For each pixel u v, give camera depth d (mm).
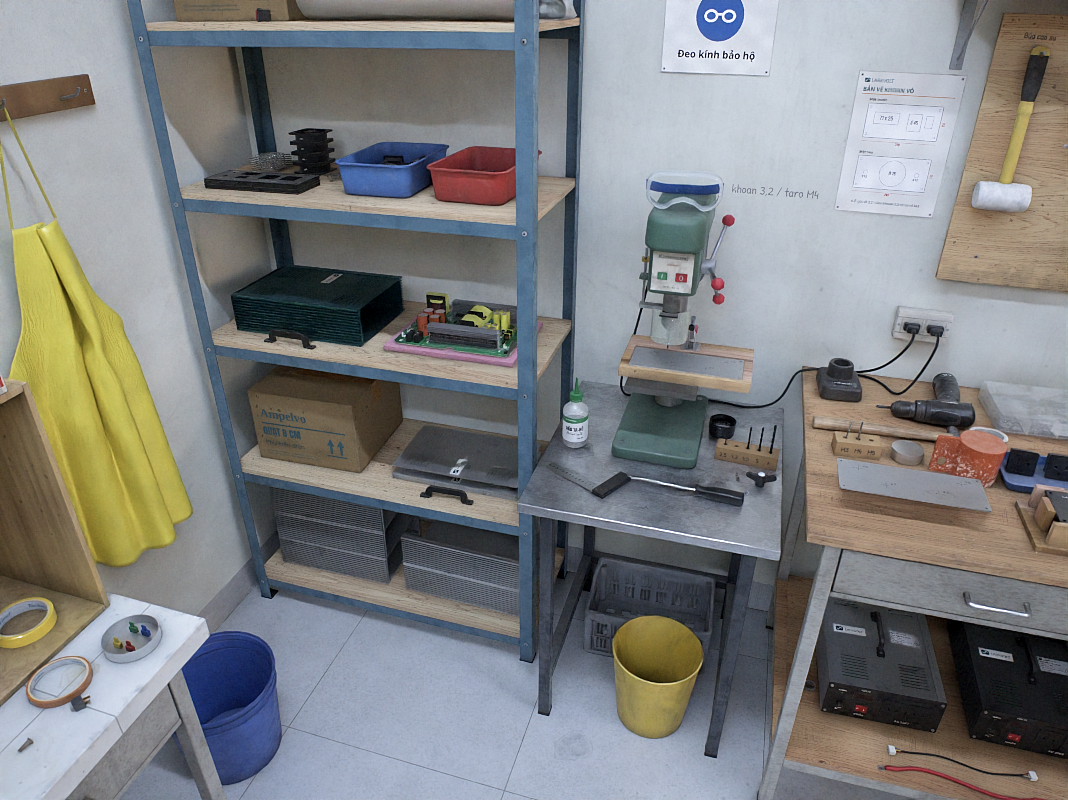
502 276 2032
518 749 1881
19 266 1404
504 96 1803
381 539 2181
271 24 1473
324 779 1804
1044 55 1392
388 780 1803
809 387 1790
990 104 1491
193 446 2022
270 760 1841
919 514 1356
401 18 1476
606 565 2264
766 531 1518
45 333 1481
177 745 1737
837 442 1513
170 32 1543
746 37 1589
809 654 1486
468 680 2071
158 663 1115
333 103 1939
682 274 1545
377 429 2152
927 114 1556
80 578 1192
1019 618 1311
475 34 1369
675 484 1634
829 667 1723
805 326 1851
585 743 1896
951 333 1754
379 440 2176
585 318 2018
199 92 1848
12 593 1226
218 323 2049
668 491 1639
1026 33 1417
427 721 1953
